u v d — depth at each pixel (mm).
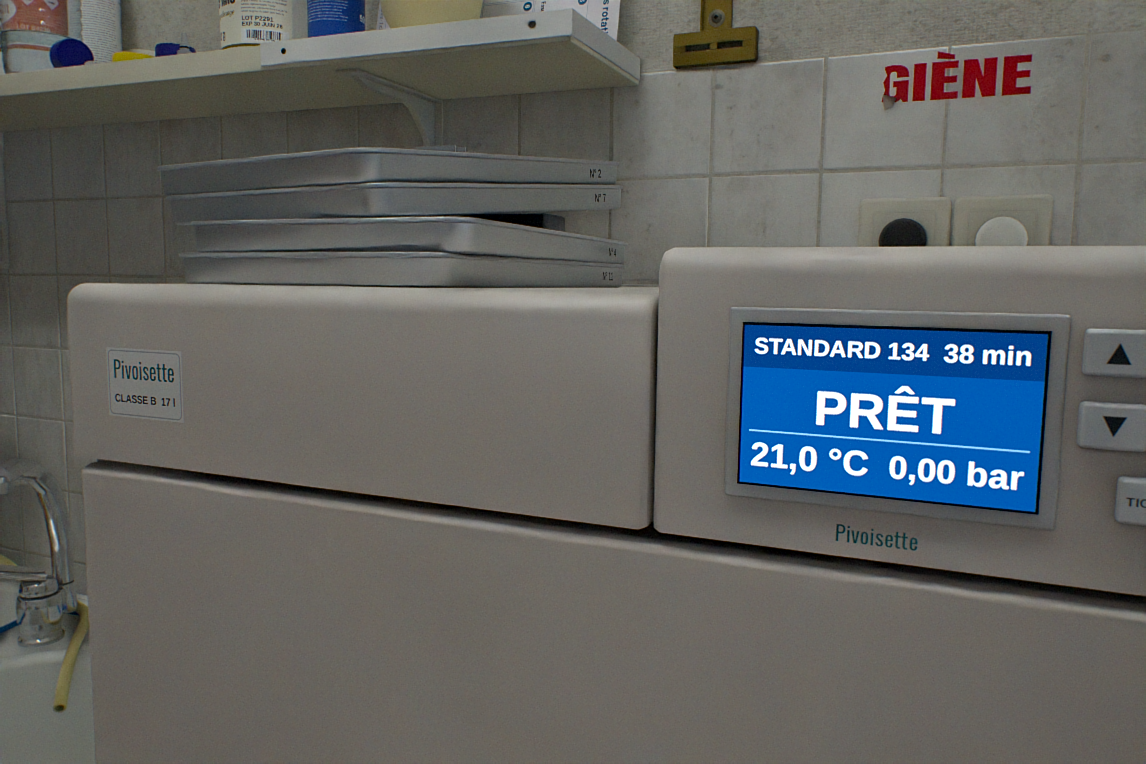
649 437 321
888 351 281
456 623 361
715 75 867
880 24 808
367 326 365
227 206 511
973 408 272
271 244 481
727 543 322
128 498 432
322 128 1060
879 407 283
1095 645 268
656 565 323
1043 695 275
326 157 459
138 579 434
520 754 354
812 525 299
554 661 344
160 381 415
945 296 275
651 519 327
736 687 315
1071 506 267
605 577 332
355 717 387
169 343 411
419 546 365
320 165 463
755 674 312
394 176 464
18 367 1326
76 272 1255
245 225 485
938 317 275
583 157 929
